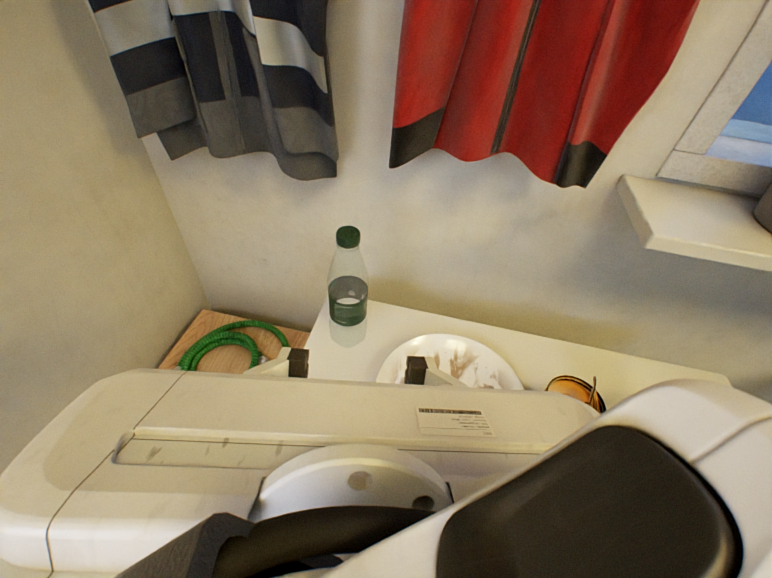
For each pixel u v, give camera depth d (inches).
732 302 28.58
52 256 24.07
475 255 30.51
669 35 14.81
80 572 3.38
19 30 19.67
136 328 32.66
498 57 16.87
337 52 21.97
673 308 30.14
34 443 4.12
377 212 29.50
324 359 24.07
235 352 36.49
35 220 22.60
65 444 4.11
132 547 3.35
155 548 3.37
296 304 39.99
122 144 27.47
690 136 21.08
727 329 30.52
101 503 3.48
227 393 5.38
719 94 19.45
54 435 4.23
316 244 33.25
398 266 33.10
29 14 19.95
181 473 3.91
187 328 40.10
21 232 21.97
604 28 15.28
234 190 30.83
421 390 6.05
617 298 30.59
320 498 3.75
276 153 23.67
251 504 3.64
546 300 32.35
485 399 6.00
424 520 2.01
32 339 23.89
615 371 25.35
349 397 5.64
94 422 4.50
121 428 4.47
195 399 5.16
